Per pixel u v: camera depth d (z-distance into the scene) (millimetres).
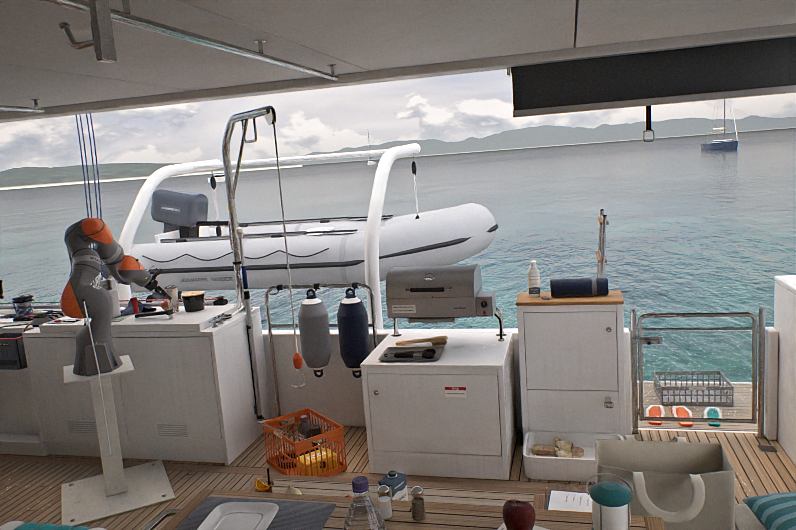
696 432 3844
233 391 3952
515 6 2107
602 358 3577
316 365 4054
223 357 3853
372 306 4073
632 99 3175
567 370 3635
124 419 4002
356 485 1323
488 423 3431
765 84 3025
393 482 2200
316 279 5094
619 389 3582
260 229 6453
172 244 5482
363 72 3400
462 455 3496
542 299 3650
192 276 5319
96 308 3424
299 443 3521
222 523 1798
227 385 3887
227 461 3869
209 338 3765
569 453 3468
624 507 1519
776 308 3603
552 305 3589
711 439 3741
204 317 3913
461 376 3425
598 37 2860
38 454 4215
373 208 4340
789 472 3319
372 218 4299
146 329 3861
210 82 3359
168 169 5262
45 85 3034
